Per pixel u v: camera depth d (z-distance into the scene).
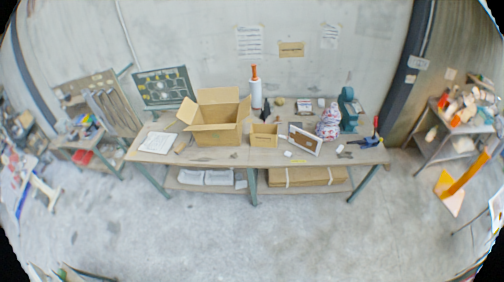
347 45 1.221
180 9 1.104
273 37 1.247
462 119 1.122
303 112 1.410
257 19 1.157
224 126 1.050
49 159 2.154
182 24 1.190
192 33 1.245
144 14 1.109
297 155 1.155
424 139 1.666
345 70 1.378
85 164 1.914
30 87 1.411
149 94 1.343
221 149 1.240
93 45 1.253
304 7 1.063
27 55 1.122
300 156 1.147
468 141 1.345
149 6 1.066
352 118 1.167
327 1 1.007
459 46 0.910
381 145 1.140
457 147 1.440
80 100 1.489
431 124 1.678
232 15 1.143
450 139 1.577
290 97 1.628
